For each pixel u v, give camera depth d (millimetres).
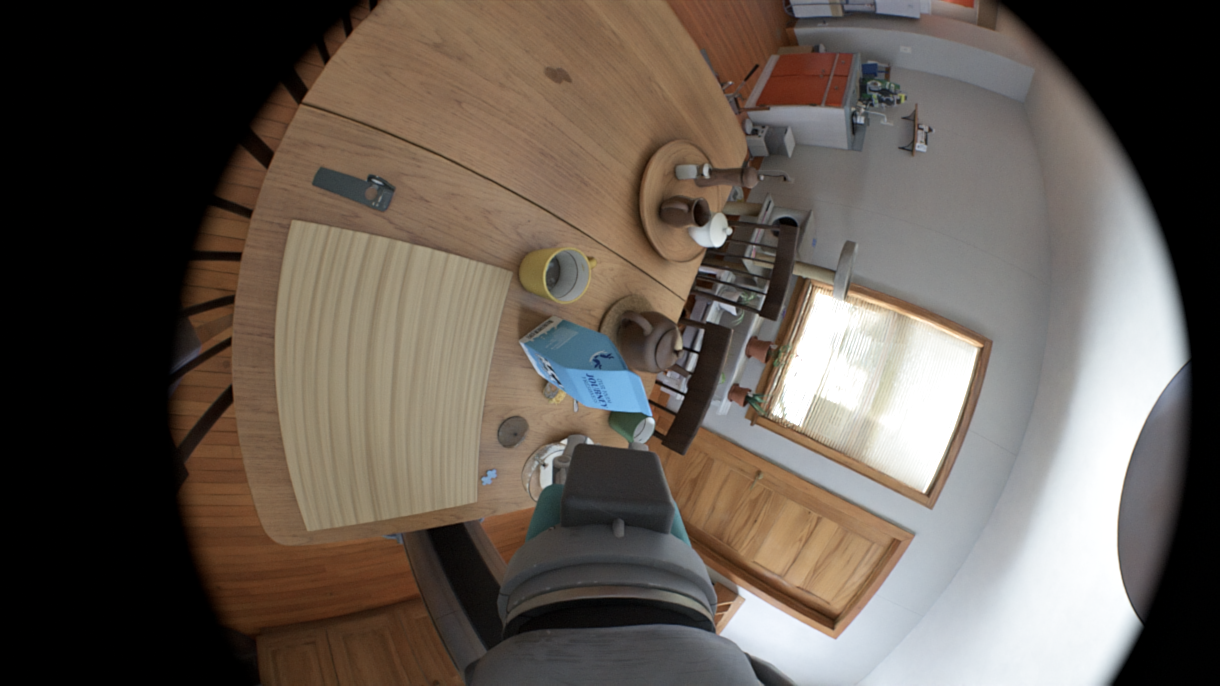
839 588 1568
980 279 1088
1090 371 440
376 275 206
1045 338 834
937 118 1016
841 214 1570
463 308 330
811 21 1053
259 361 95
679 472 2256
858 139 1416
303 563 406
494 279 351
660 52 313
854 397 1588
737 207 1500
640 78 331
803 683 1491
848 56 991
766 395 1700
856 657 1337
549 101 259
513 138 260
